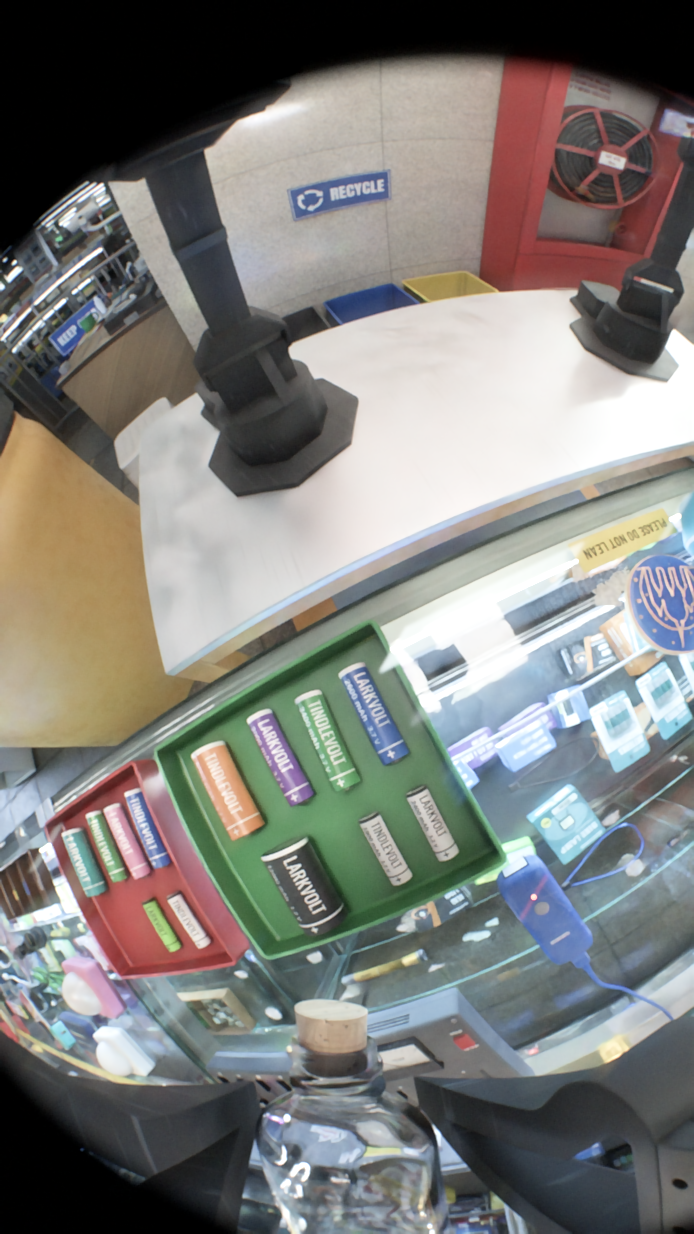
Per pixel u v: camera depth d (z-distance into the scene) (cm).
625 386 42.1
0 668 34.7
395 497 36.6
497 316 43.8
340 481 36.7
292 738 22.2
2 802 91.8
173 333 70.0
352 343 41.1
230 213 30.7
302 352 40.7
